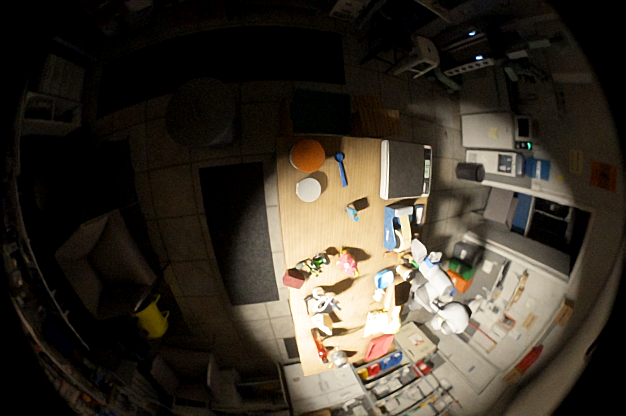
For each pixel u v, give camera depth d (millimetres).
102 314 617
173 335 1553
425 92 1665
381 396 1678
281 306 1833
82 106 637
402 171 692
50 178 324
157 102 1010
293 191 644
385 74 1488
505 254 1731
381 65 1450
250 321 1783
